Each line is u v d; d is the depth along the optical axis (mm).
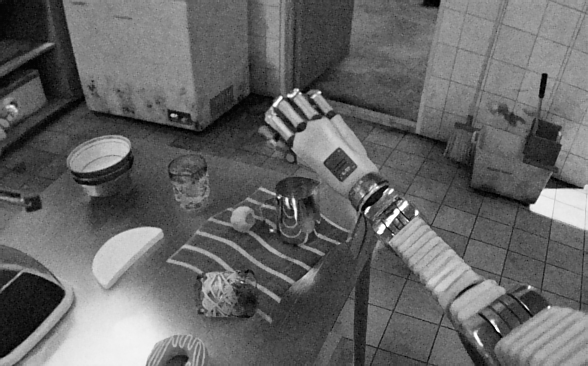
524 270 2262
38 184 1720
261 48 2362
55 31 1702
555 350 351
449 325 1935
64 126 2000
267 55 2397
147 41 1761
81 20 1639
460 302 528
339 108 2720
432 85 2490
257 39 2317
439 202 2394
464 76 2427
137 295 701
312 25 2496
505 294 494
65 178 796
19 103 1753
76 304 652
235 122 2376
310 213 824
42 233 703
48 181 1749
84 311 650
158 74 1906
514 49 2272
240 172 948
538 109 2126
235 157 2193
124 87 1960
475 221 2380
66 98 2033
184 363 663
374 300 1900
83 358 607
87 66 1848
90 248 721
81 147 745
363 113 2749
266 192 928
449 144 2625
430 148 2687
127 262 715
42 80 1930
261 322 748
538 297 466
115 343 640
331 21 2733
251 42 2331
